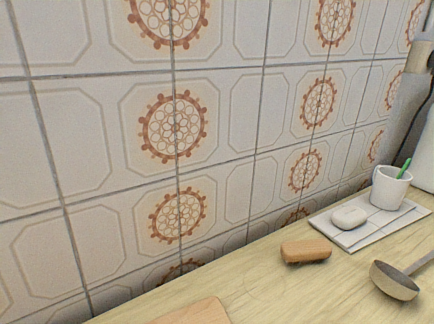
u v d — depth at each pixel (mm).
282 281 478
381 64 613
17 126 283
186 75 364
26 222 324
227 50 383
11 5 246
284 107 493
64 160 321
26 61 267
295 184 610
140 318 409
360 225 602
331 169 672
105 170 353
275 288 465
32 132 292
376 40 568
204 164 441
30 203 319
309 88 510
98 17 285
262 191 554
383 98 679
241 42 391
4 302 348
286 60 451
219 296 447
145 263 453
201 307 413
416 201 722
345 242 552
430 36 710
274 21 408
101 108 321
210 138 428
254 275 487
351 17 499
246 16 379
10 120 277
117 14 293
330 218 619
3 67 258
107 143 341
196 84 378
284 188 593
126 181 376
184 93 373
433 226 632
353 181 768
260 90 449
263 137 493
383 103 689
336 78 544
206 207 482
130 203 393
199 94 386
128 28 304
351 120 636
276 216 618
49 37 269
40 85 280
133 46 314
